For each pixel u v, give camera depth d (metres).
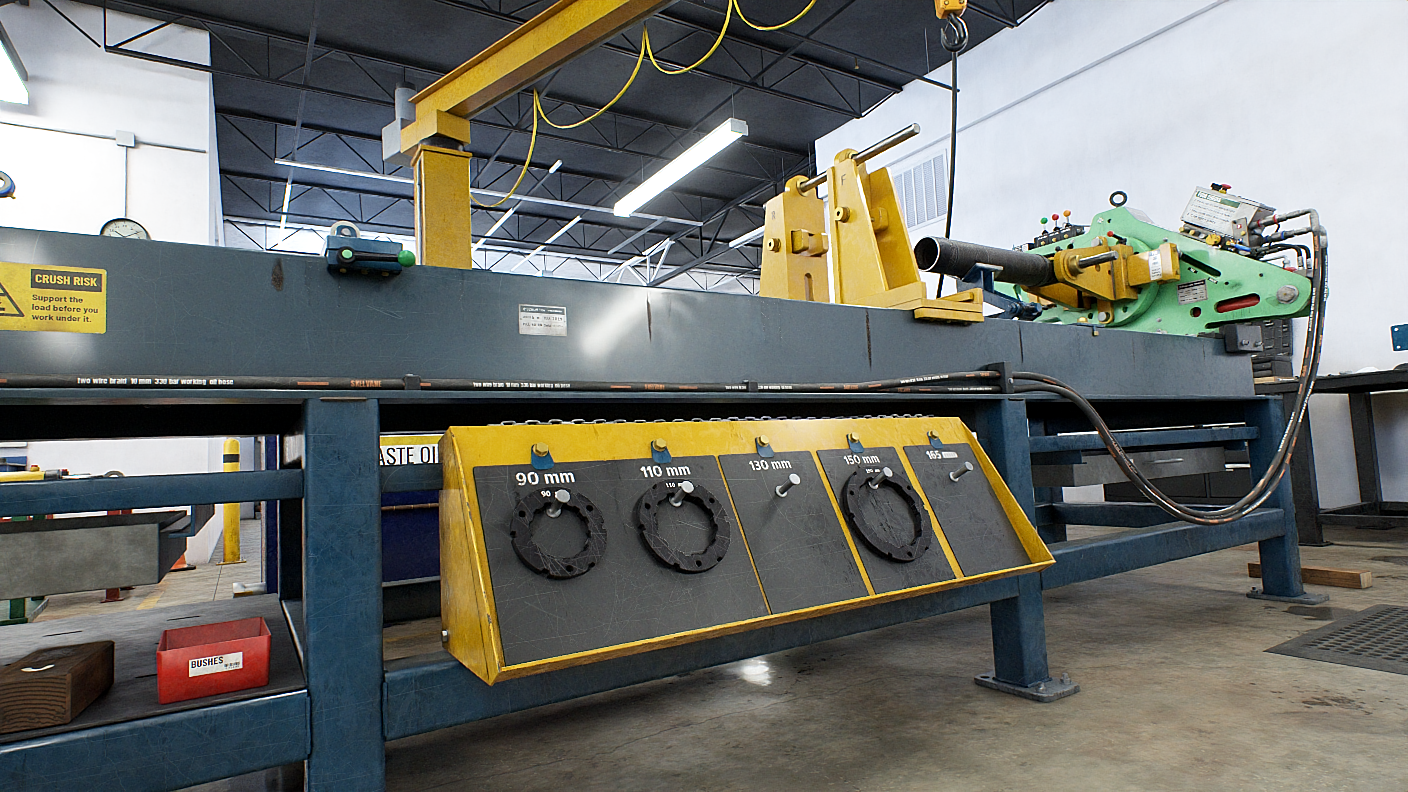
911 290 1.897
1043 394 2.018
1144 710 1.712
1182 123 5.613
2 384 0.916
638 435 1.328
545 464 1.201
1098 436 2.235
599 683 1.263
